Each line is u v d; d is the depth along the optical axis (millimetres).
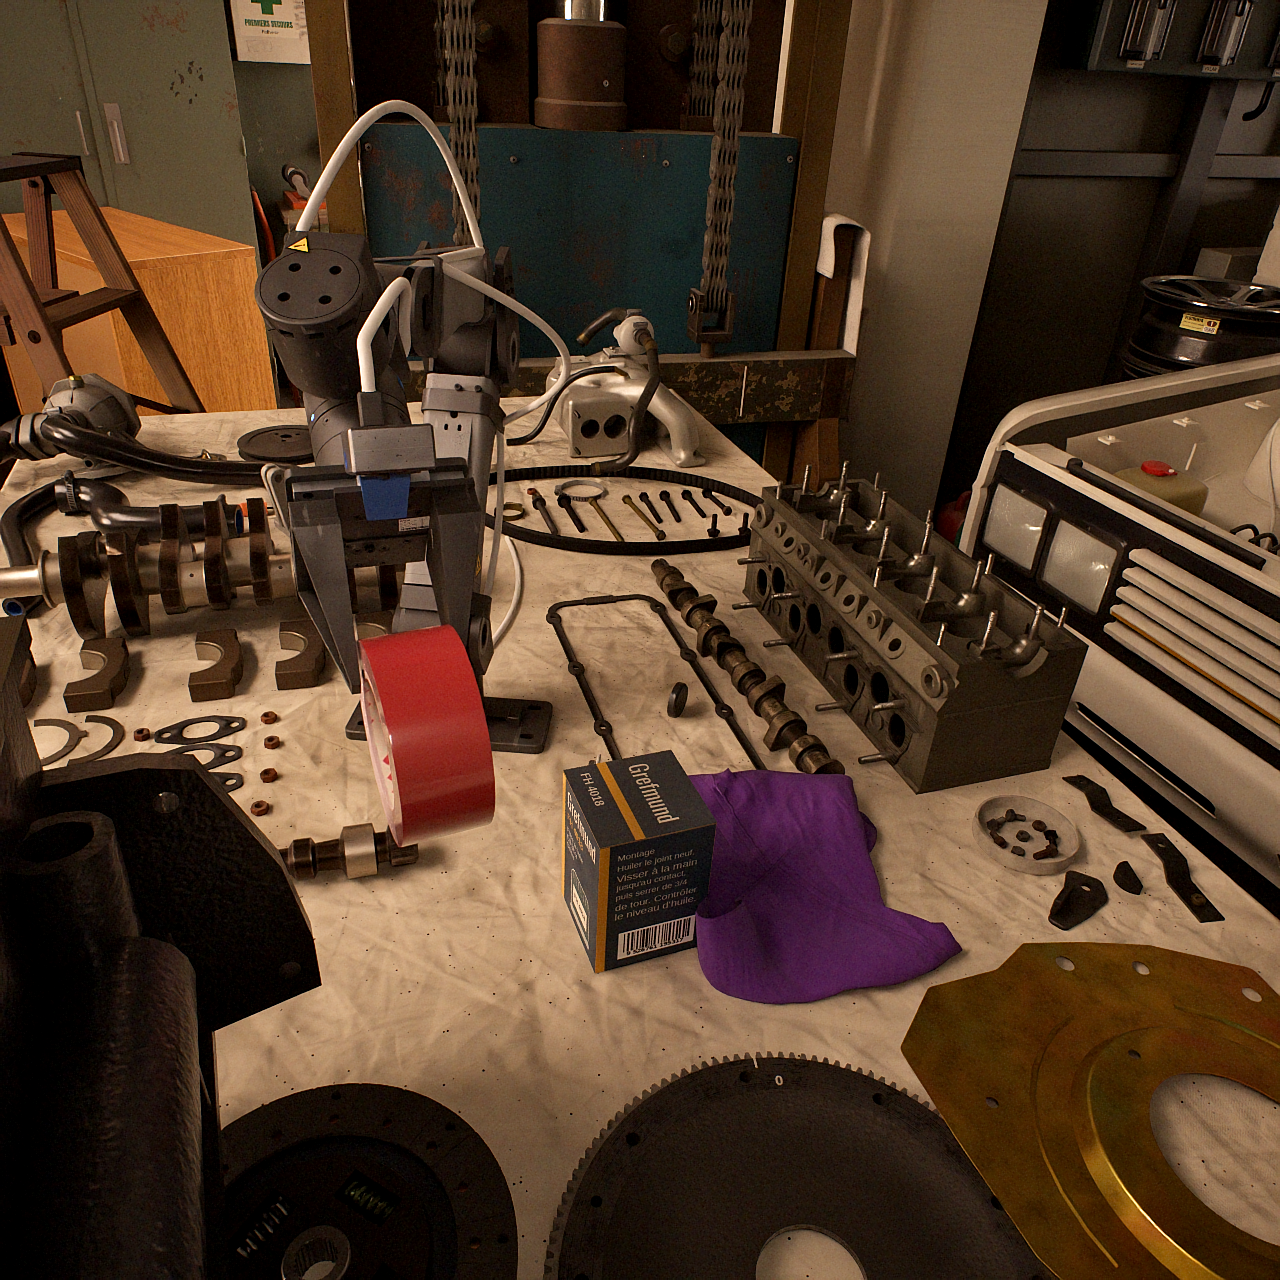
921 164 2265
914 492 2760
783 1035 671
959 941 751
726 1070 623
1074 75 2490
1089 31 2289
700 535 1357
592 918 689
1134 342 2495
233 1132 572
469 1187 552
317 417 585
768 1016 684
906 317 2459
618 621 1143
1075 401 1834
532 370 2085
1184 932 770
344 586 533
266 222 3630
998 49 2193
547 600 1177
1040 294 2795
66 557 980
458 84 1791
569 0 1892
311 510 530
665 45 2019
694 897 702
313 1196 542
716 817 823
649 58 2048
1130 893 804
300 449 1517
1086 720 1744
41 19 3057
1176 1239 537
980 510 1895
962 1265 532
